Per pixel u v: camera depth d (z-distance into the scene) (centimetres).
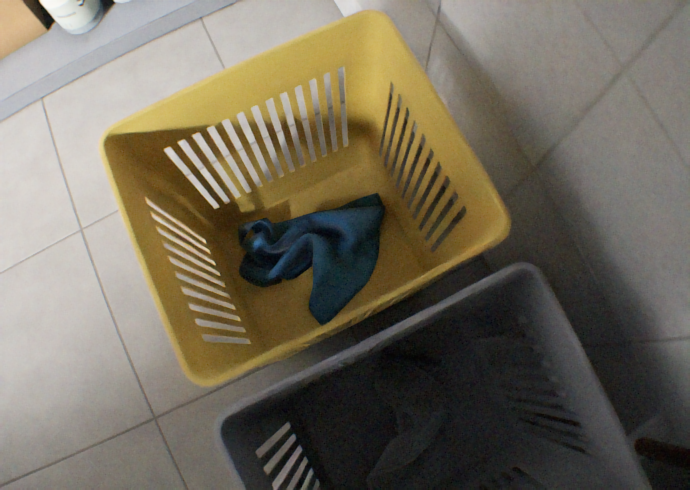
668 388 44.5
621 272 45.0
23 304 80.1
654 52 29.5
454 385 76.7
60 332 79.0
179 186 62.7
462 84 59.6
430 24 59.6
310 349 78.4
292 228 78.3
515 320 79.1
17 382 77.0
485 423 75.3
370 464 74.1
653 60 29.9
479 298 58.7
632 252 42.0
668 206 34.9
